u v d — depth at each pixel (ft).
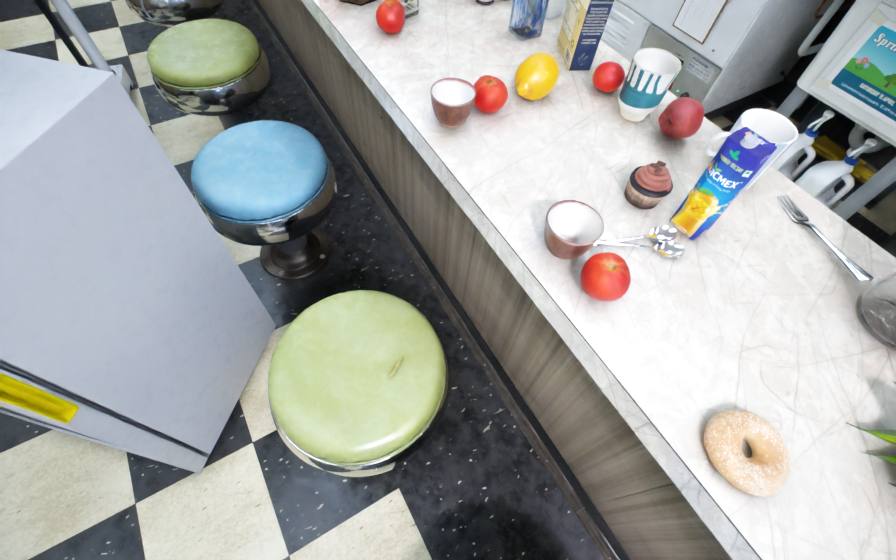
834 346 1.778
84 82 2.015
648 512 2.710
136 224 2.400
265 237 3.722
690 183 2.270
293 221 3.722
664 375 1.677
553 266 1.940
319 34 4.909
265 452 3.786
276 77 6.779
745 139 1.623
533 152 2.351
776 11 5.051
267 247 4.942
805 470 1.507
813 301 1.895
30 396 2.068
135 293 2.504
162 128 6.022
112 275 2.321
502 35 2.998
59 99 1.941
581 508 3.602
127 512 3.496
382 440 2.557
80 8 7.647
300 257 4.800
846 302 1.900
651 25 6.037
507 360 3.821
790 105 5.005
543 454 3.834
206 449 3.635
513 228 2.051
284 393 2.675
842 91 4.469
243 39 4.809
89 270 2.180
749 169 1.670
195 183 3.628
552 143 2.398
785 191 2.267
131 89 6.465
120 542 3.384
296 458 3.770
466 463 3.806
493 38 2.972
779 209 2.193
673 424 1.575
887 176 4.499
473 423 3.998
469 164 2.278
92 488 3.579
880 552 1.380
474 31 3.011
